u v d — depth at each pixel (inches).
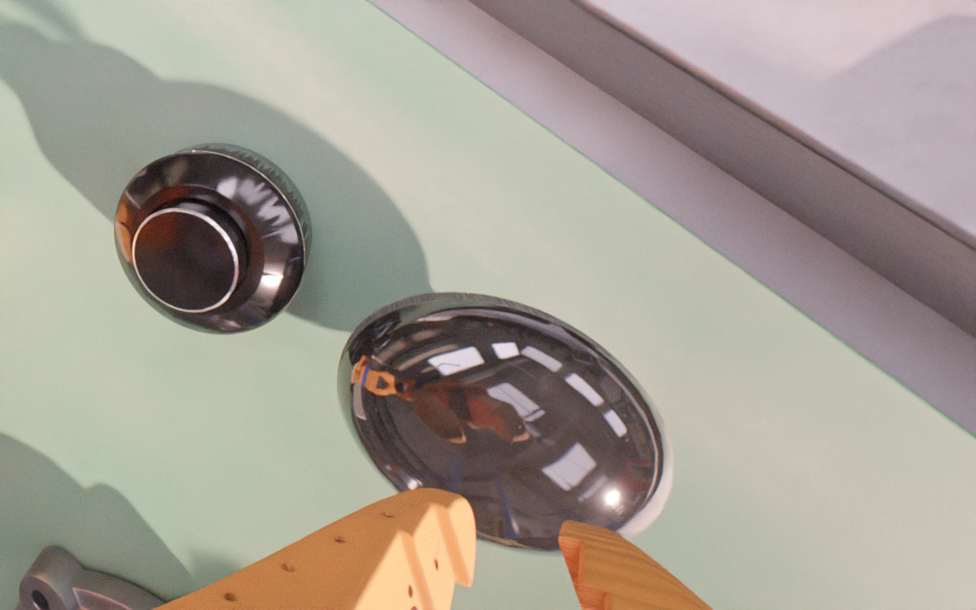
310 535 2.92
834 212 4.29
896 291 4.80
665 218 3.93
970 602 3.34
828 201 4.18
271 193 4.70
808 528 3.69
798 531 3.71
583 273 4.21
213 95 5.77
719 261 3.80
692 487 3.99
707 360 3.88
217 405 6.11
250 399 5.88
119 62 6.38
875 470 3.50
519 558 4.64
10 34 7.30
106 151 6.61
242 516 6.07
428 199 4.75
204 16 5.74
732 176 5.28
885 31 3.37
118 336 6.79
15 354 7.86
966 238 3.29
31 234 7.45
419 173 4.77
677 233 3.90
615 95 5.59
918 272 4.19
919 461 3.40
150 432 6.66
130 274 5.55
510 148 4.39
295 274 4.65
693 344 3.91
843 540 3.60
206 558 6.39
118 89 6.43
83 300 7.05
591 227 4.16
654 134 5.57
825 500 3.63
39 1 6.97
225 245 4.45
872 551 3.54
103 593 6.90
